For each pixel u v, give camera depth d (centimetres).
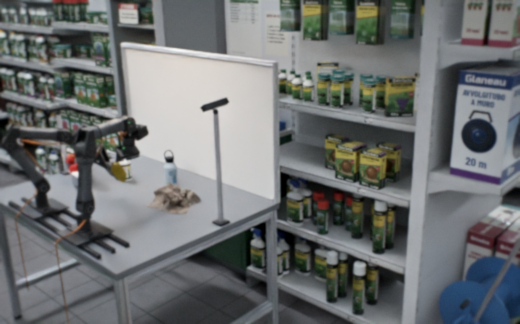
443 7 227.3
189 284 364.2
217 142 249.1
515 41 216.2
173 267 385.7
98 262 229.7
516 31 214.7
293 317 327.0
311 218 330.0
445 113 250.2
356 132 326.6
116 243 245.7
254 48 366.7
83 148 239.5
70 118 473.6
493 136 227.3
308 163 318.2
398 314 301.9
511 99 219.5
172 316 330.4
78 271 383.2
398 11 273.7
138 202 289.5
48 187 273.4
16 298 327.6
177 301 345.5
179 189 290.8
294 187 318.2
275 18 348.1
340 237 308.7
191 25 358.4
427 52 233.5
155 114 343.2
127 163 315.8
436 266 280.3
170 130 336.5
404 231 314.1
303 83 297.3
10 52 553.9
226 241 365.0
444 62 231.6
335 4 294.0
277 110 269.3
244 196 294.2
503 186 230.2
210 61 295.1
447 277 295.3
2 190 310.0
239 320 288.4
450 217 280.5
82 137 244.5
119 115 402.3
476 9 218.9
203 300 346.0
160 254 235.2
